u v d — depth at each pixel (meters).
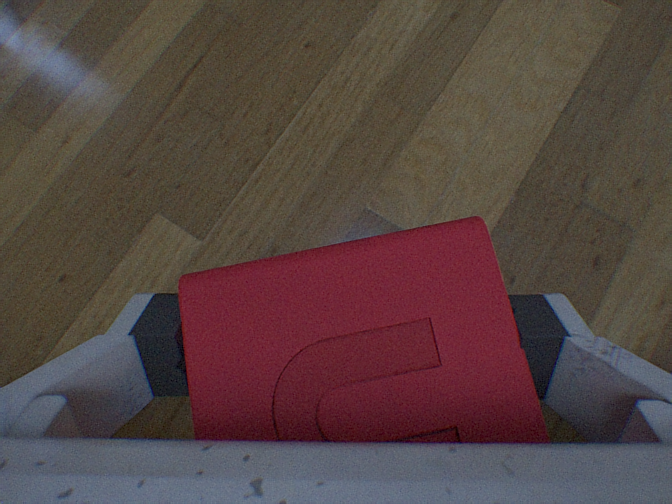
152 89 0.139
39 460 0.054
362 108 0.134
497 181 0.126
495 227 0.123
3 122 0.139
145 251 0.126
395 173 0.128
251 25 0.144
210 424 0.087
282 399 0.088
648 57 0.134
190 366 0.090
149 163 0.133
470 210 0.125
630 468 0.052
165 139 0.135
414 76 0.136
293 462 0.054
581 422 0.087
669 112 0.129
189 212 0.128
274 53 0.140
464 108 0.133
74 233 0.128
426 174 0.128
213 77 0.139
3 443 0.057
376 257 0.094
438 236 0.094
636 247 0.120
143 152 0.134
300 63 0.139
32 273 0.126
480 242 0.094
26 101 0.141
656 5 0.139
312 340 0.090
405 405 0.086
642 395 0.074
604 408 0.082
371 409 0.086
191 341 0.091
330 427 0.086
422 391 0.087
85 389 0.081
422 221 0.124
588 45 0.136
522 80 0.134
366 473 0.052
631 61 0.134
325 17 0.143
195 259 0.125
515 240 0.122
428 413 0.086
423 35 0.140
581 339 0.085
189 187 0.130
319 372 0.089
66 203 0.131
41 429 0.067
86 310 0.123
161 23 0.146
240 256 0.124
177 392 0.097
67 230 0.129
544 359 0.089
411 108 0.133
